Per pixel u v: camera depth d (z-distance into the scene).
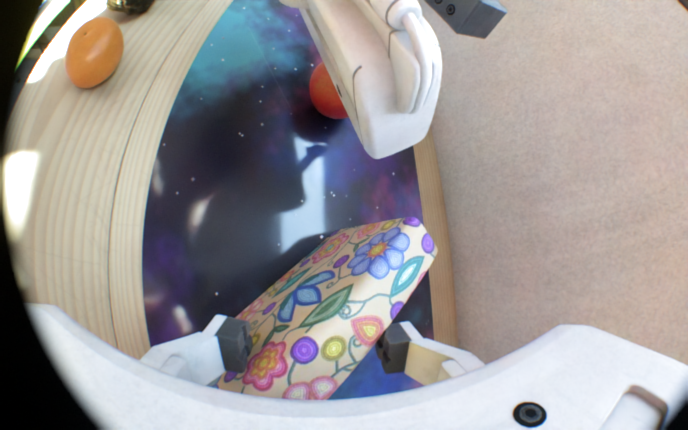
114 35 0.056
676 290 0.055
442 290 0.246
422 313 0.213
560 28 0.178
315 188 0.185
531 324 0.174
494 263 0.232
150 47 0.105
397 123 0.089
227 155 0.143
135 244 0.080
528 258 0.200
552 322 0.156
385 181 0.239
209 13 0.151
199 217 0.117
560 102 0.188
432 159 0.314
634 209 0.114
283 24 0.212
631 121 0.120
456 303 0.262
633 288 0.097
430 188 0.290
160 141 0.108
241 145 0.152
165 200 0.103
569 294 0.152
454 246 0.284
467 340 0.232
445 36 0.342
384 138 0.096
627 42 0.109
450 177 0.308
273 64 0.191
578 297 0.143
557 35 0.183
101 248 0.060
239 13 0.175
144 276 0.078
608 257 0.128
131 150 0.091
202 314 0.096
